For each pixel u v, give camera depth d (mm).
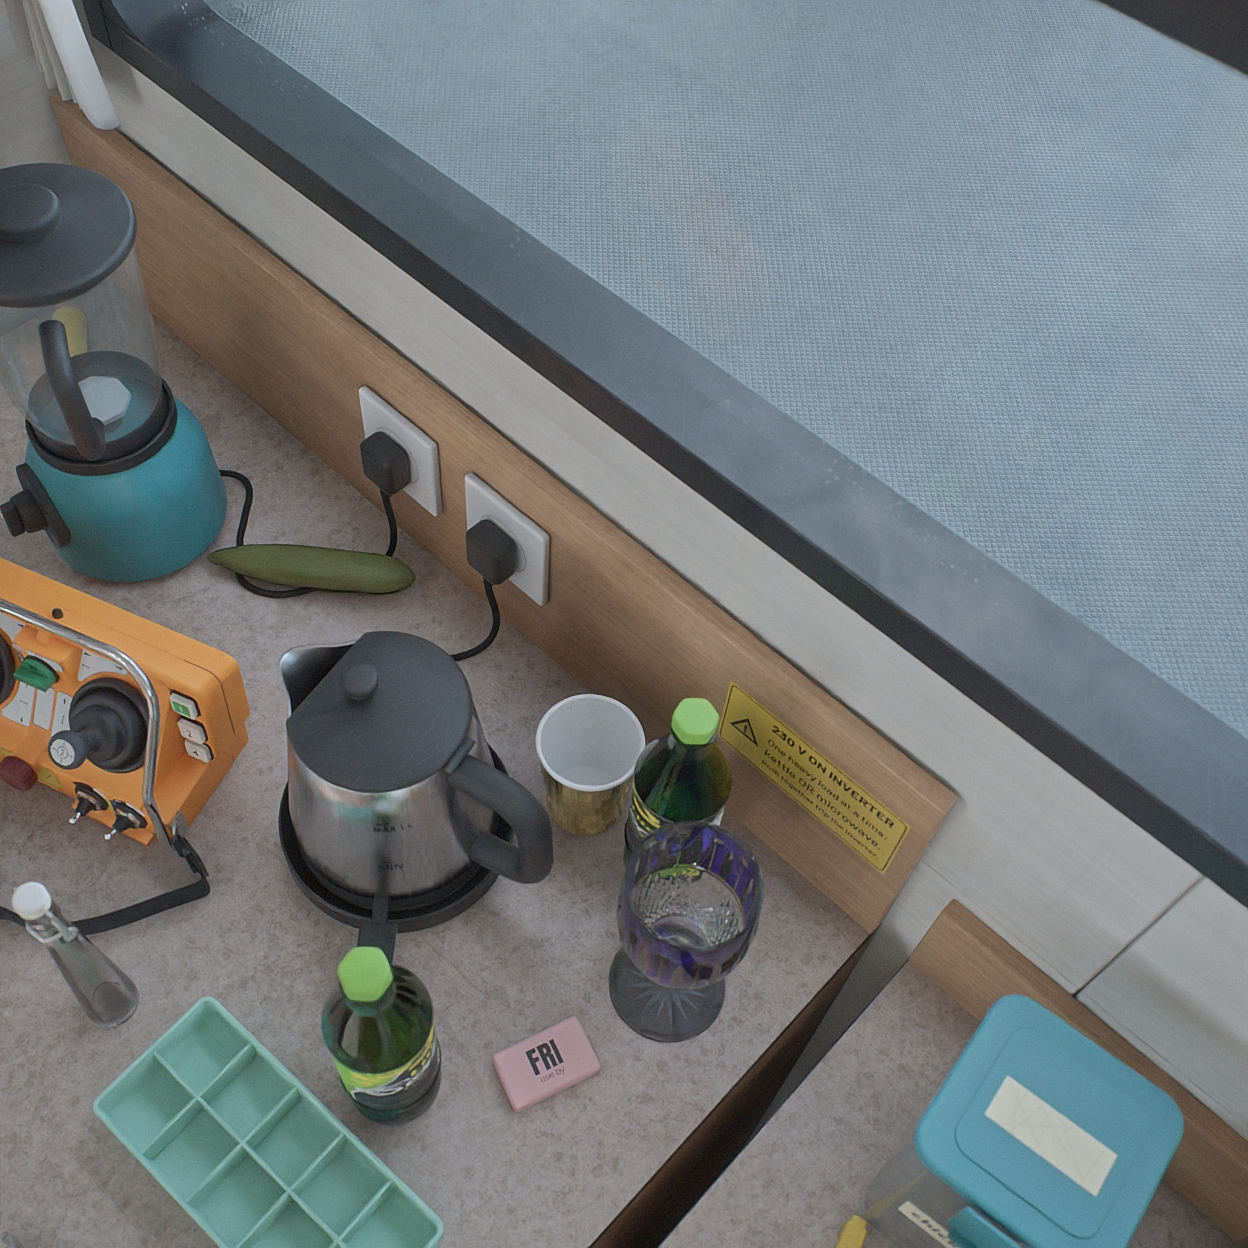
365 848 863
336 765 816
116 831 939
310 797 847
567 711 952
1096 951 795
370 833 849
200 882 927
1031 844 777
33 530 1041
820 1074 897
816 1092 890
